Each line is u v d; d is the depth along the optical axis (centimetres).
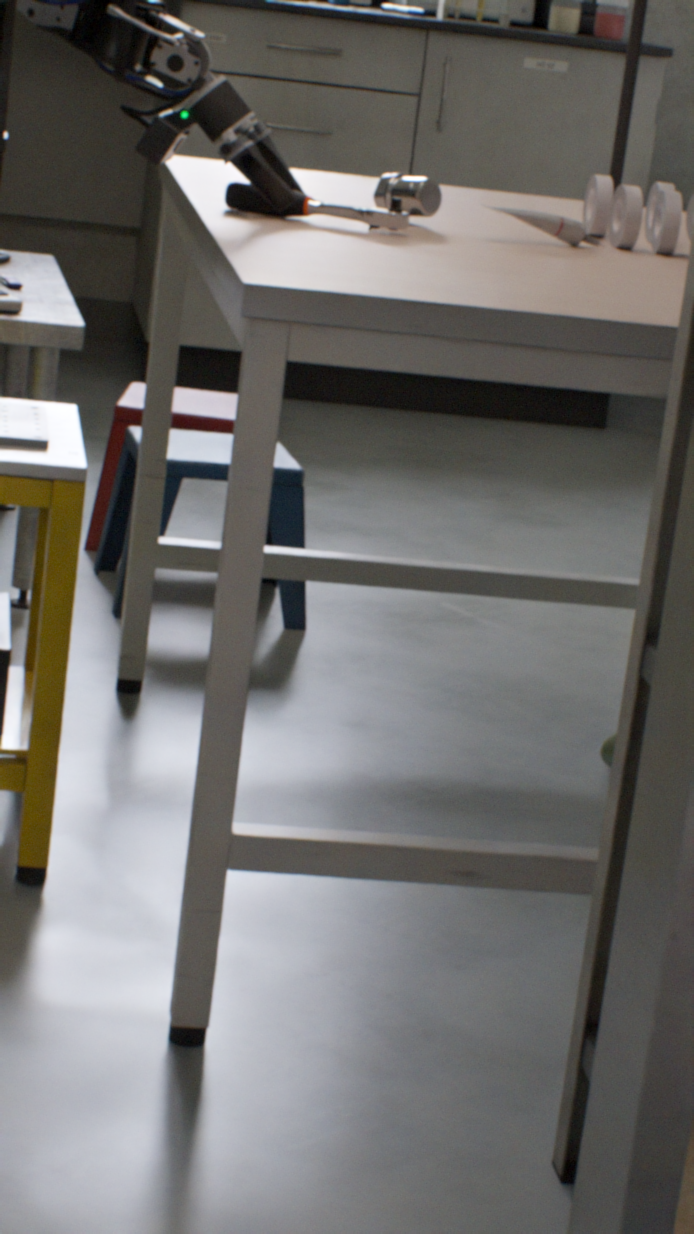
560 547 500.1
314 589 444.2
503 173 610.1
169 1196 226.3
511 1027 271.3
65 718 356.4
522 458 585.7
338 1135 241.9
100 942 280.3
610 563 491.7
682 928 179.5
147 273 626.8
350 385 625.2
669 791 181.4
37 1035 255.3
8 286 423.2
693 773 176.7
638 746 231.9
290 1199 228.5
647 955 183.4
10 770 290.7
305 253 265.1
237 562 245.0
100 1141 234.9
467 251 285.1
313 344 240.7
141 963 276.0
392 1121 246.1
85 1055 252.1
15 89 651.0
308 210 294.7
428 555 479.8
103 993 267.2
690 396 224.3
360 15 591.6
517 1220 229.8
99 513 450.6
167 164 345.0
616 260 294.7
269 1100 247.3
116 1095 244.4
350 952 286.1
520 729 377.6
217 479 410.6
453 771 354.3
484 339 241.6
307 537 482.2
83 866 302.0
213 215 289.6
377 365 242.0
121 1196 225.2
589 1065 232.8
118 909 290.2
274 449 242.7
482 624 434.7
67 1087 244.8
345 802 335.9
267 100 598.6
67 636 287.5
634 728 231.4
